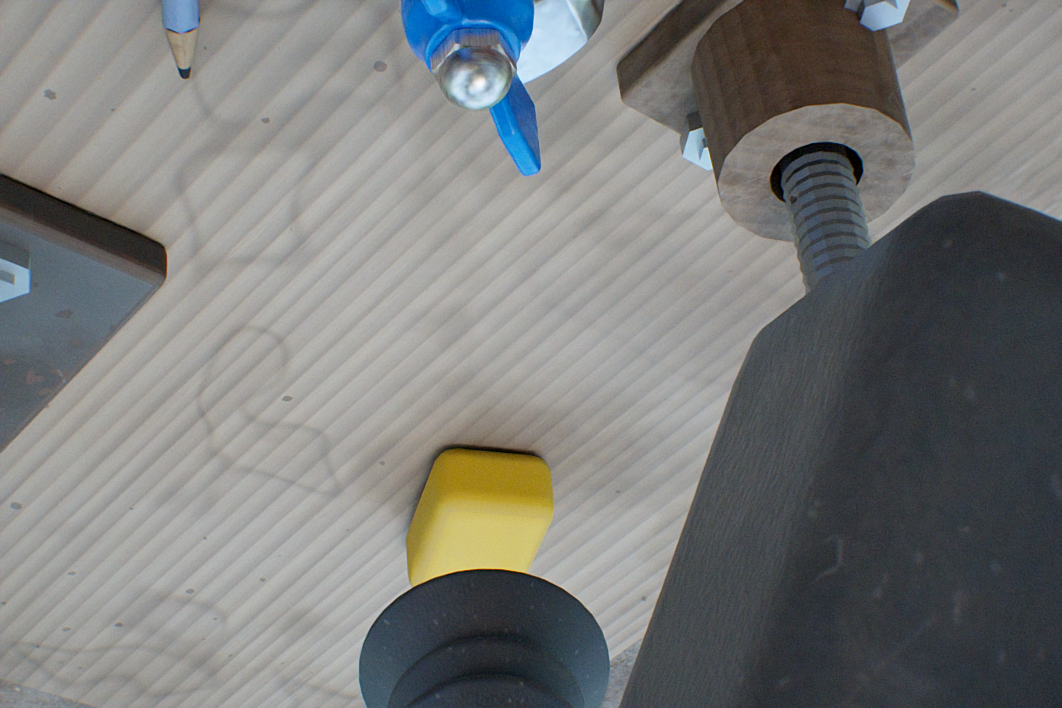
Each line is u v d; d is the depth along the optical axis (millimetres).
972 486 69
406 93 469
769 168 431
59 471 562
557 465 579
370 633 211
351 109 471
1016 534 69
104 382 536
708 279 525
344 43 456
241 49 455
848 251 412
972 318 70
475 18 371
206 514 583
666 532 609
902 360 70
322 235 501
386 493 582
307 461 568
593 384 553
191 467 566
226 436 557
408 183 490
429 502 566
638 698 84
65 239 478
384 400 551
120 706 656
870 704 67
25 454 555
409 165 486
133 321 519
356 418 556
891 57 443
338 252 506
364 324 527
